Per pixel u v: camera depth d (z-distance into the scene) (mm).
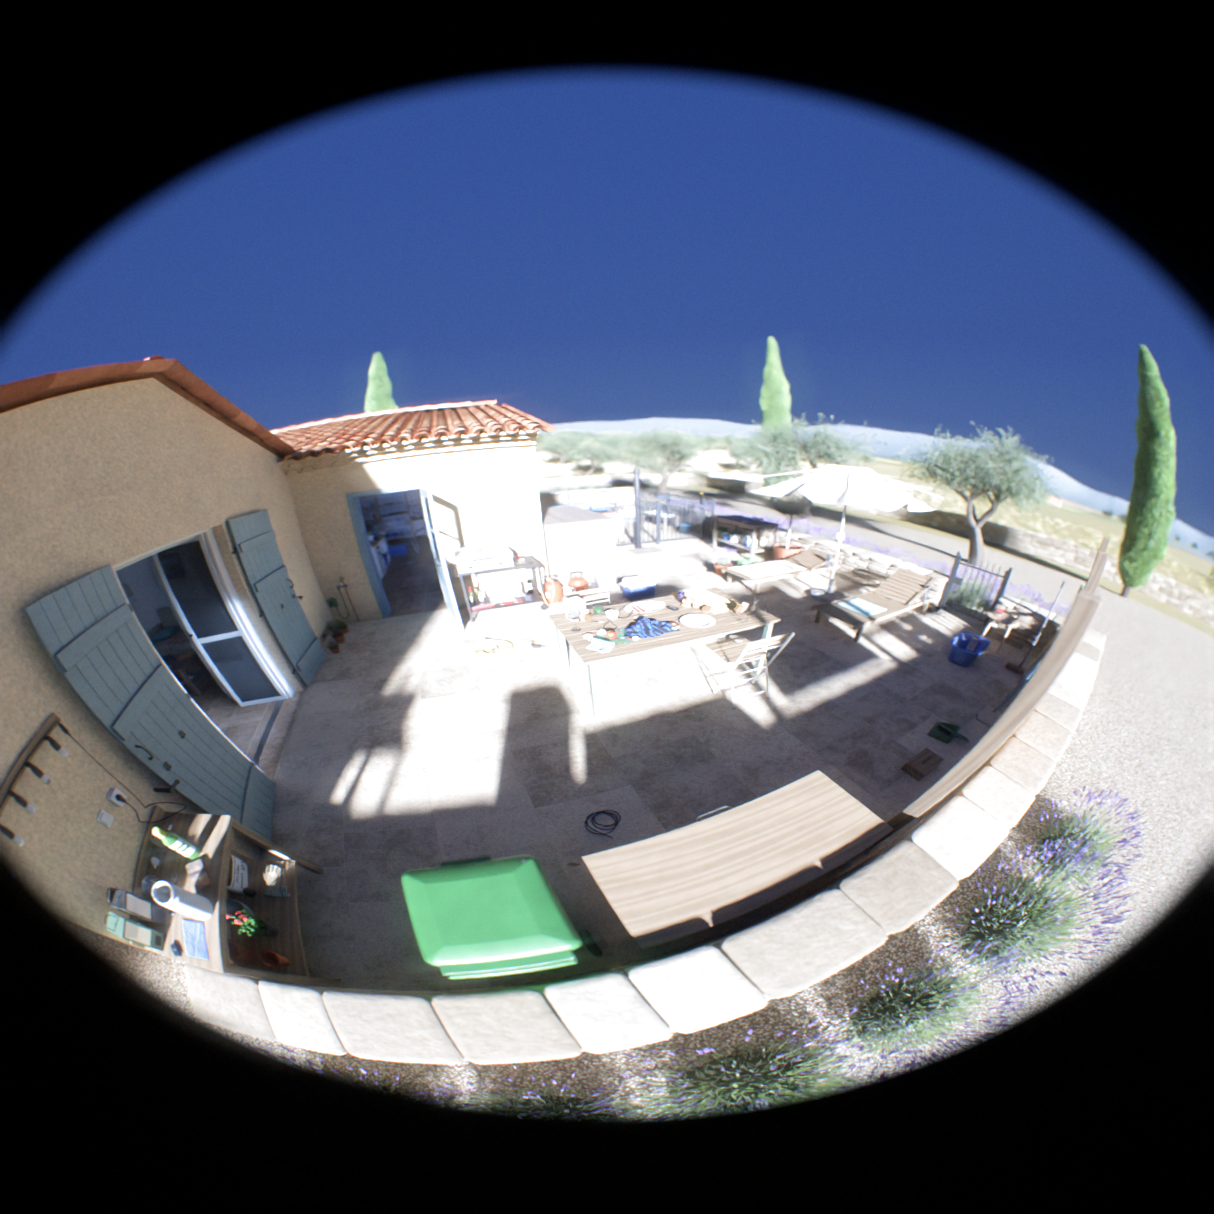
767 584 5611
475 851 1570
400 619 4724
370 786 1988
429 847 1557
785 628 4176
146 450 1101
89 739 517
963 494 6047
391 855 1447
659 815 1869
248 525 2475
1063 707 1436
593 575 5700
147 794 686
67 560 612
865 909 690
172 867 437
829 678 3142
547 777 2210
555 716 2859
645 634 2804
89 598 731
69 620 580
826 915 714
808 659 3494
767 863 1085
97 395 511
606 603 5087
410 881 791
